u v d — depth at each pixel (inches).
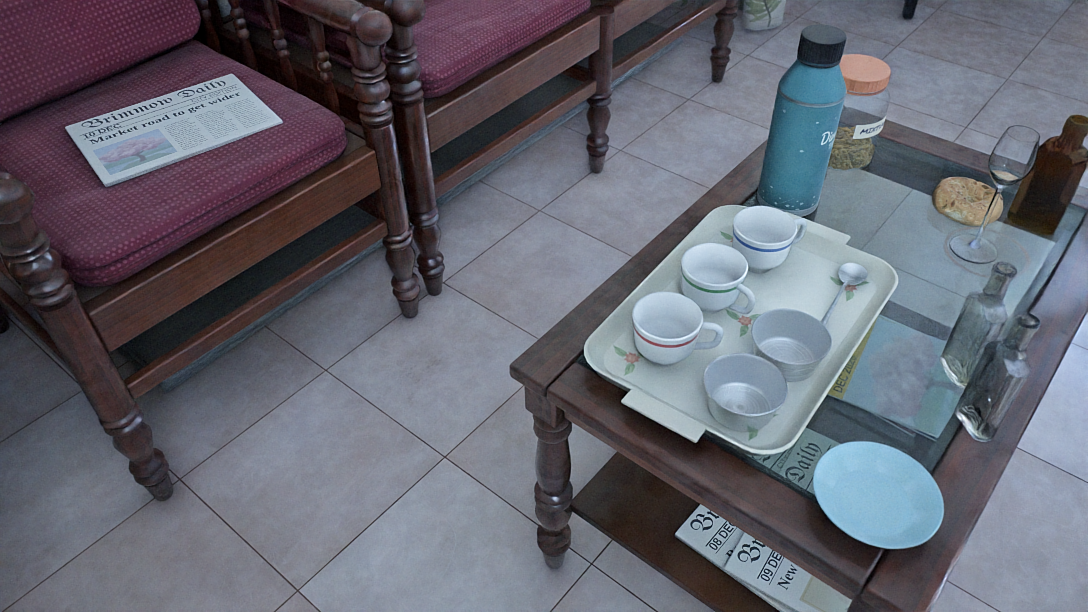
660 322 38.19
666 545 43.83
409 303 63.42
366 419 57.76
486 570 49.42
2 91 50.46
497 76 60.60
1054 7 101.42
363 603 48.09
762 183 45.03
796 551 31.29
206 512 52.65
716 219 44.48
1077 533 50.43
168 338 62.48
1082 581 48.21
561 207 74.64
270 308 53.11
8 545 51.23
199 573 49.64
